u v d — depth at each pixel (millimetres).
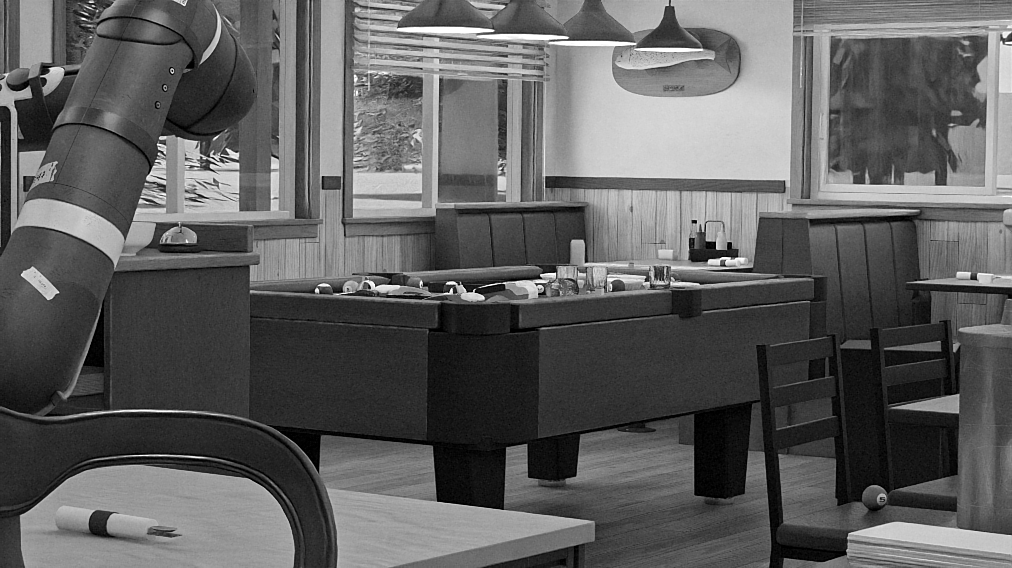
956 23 10333
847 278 9838
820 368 8208
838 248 9791
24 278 2189
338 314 6742
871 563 1801
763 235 9639
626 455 9537
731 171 11049
